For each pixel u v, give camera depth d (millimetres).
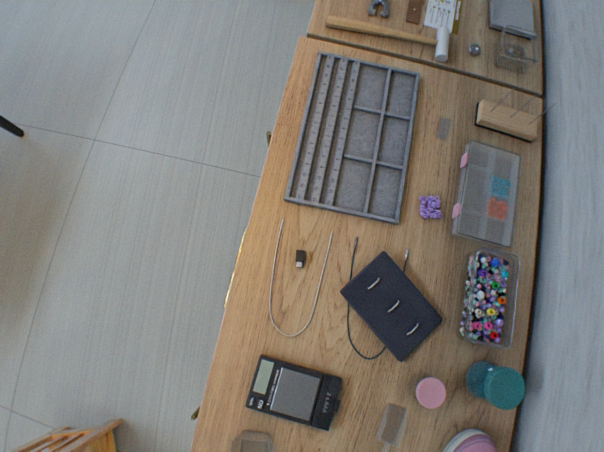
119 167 1495
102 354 1332
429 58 679
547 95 689
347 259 590
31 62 1596
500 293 558
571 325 501
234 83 1598
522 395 480
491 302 554
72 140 1515
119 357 1333
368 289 554
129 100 1564
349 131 634
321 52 658
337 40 683
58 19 1655
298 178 612
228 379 544
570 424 446
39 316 1350
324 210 606
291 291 575
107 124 1536
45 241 1416
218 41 1644
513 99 668
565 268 545
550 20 711
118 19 1659
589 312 471
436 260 595
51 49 1614
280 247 590
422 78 669
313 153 614
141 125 1539
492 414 544
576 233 536
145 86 1581
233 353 552
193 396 1314
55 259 1402
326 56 661
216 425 528
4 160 1485
